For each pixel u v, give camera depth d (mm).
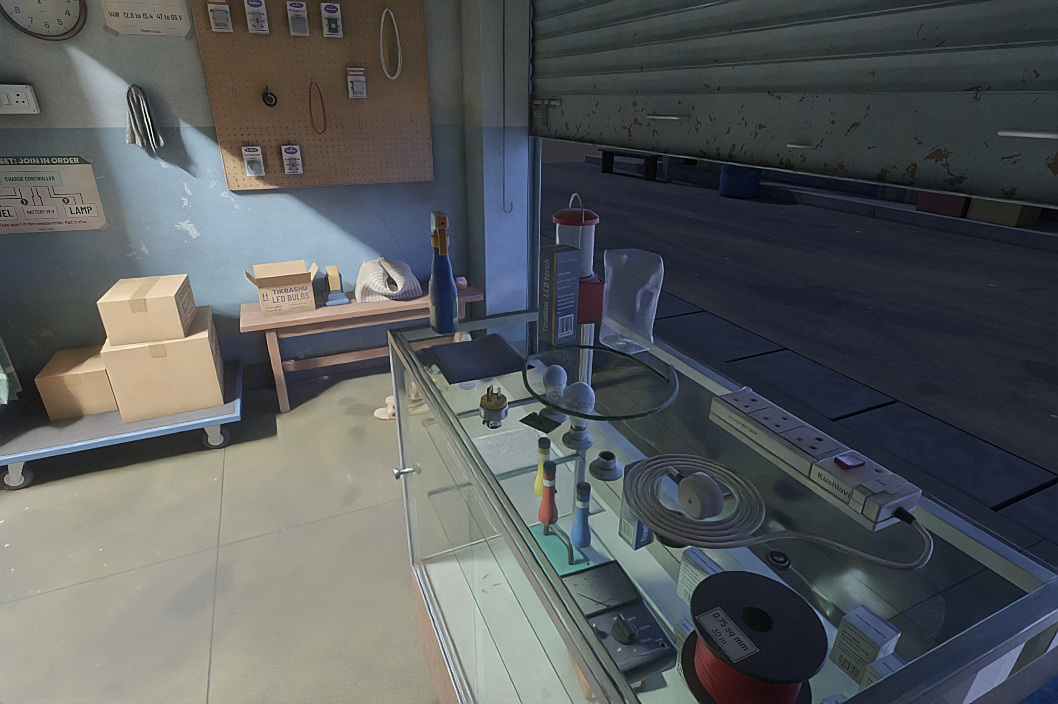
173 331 2093
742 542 555
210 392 2212
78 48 2031
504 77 2421
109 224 2263
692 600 423
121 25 2055
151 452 2240
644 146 1873
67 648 1442
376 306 2545
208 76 2198
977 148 1007
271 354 2416
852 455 628
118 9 2036
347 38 2343
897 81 1122
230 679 1369
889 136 1143
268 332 2377
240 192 2412
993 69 975
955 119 1031
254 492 2018
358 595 1603
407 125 2567
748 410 729
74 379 2108
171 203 2324
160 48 2125
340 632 1492
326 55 2335
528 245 2879
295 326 2429
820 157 1292
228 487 2043
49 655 1424
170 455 2222
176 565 1700
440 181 2749
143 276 2379
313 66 2330
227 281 2521
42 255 2211
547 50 2384
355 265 2730
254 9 2119
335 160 2497
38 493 2003
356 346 2885
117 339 2038
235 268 2515
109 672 1383
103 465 2159
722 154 1563
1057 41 887
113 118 2145
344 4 2295
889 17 1109
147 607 1559
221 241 2452
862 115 1187
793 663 376
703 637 394
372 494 2013
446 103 2626
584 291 1077
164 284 2168
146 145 2217
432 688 1352
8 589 1612
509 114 2517
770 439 677
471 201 2773
